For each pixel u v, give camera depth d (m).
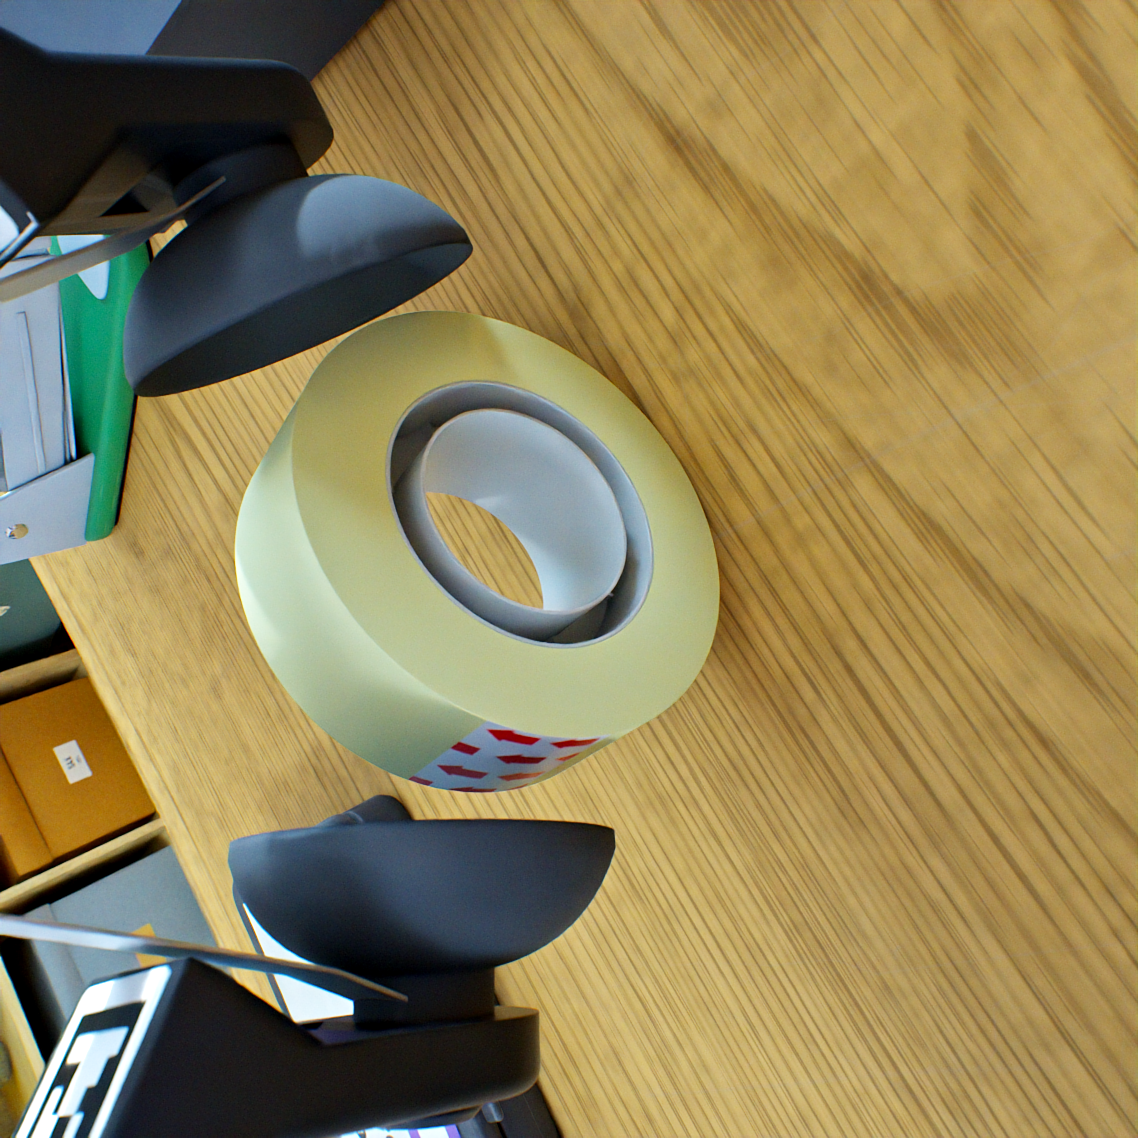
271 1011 0.080
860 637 0.121
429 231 0.102
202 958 0.089
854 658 0.123
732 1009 0.155
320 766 0.230
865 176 0.106
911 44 0.100
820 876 0.136
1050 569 0.104
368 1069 0.084
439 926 0.092
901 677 0.119
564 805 0.171
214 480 0.228
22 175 0.081
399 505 0.112
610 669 0.110
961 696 0.114
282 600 0.104
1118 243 0.093
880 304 0.109
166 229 0.205
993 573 0.108
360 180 0.104
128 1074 0.073
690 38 0.116
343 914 0.092
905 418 0.110
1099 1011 0.114
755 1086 0.156
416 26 0.146
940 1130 0.134
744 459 0.126
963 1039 0.128
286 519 0.101
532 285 0.143
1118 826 0.107
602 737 0.106
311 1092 0.080
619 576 0.117
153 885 2.270
